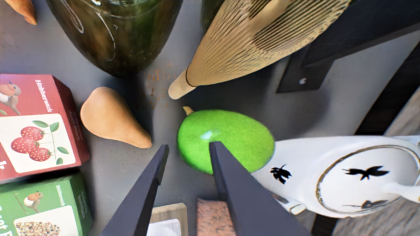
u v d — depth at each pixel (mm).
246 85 182
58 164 135
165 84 164
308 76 187
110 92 105
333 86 201
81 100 153
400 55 202
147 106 167
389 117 212
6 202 137
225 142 97
